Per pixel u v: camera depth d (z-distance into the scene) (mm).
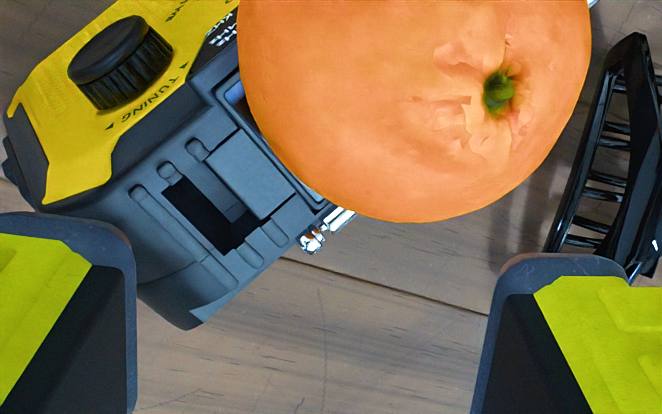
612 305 92
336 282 324
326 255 319
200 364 314
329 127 149
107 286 86
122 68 190
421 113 144
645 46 313
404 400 356
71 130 201
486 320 359
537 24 149
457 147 148
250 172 190
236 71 182
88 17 261
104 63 189
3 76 258
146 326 301
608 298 93
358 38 142
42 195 194
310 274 319
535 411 86
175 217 187
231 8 201
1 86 259
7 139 238
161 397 312
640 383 82
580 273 97
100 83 191
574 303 92
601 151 354
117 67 190
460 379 364
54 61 245
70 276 86
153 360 306
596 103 330
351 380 342
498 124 149
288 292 318
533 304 93
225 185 190
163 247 189
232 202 200
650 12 340
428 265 338
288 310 320
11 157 227
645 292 94
